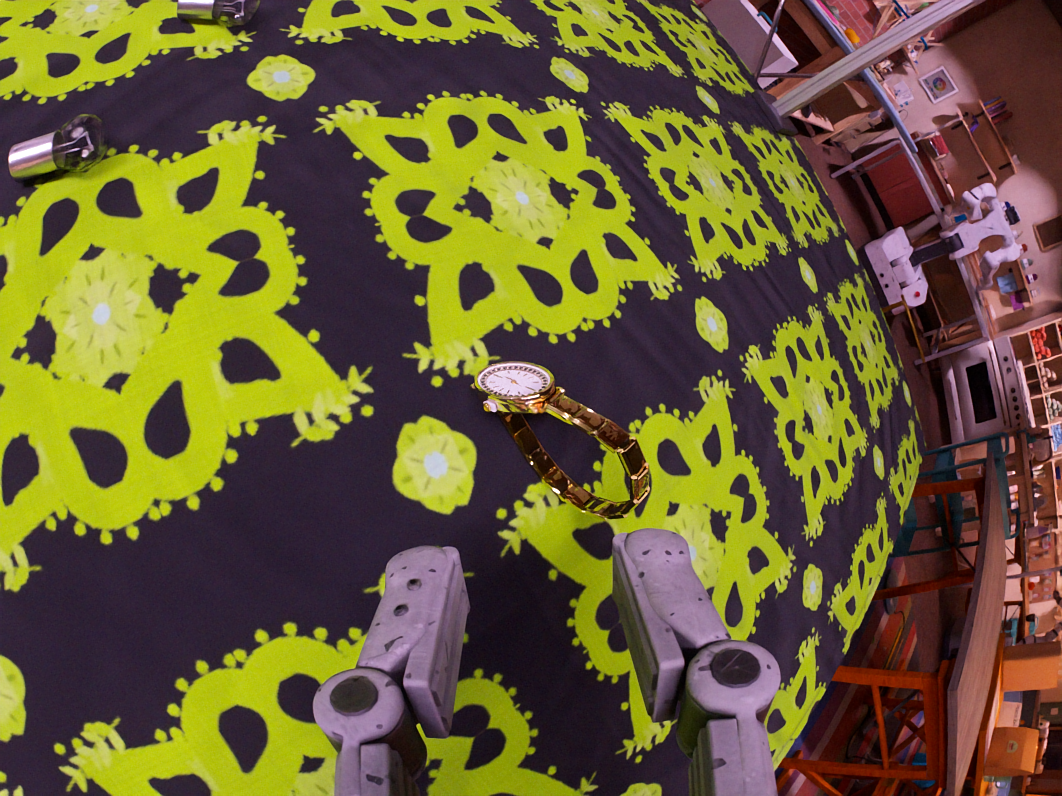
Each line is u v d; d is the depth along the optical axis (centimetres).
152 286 13.2
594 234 25.4
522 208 23.1
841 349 40.9
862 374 43.0
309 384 15.9
